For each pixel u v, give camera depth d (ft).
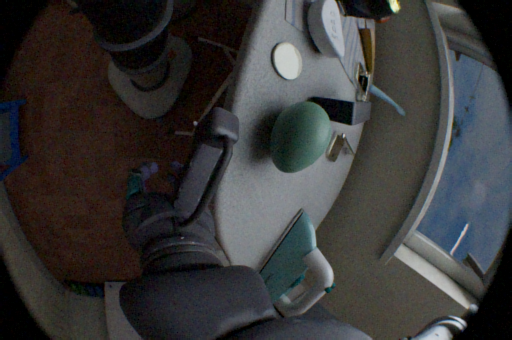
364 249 1.116
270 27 0.357
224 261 4.589
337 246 1.379
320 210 1.124
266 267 0.929
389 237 0.924
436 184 0.752
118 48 0.359
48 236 1.152
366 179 1.192
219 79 2.884
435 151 0.567
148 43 0.452
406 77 0.728
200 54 2.423
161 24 0.417
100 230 2.389
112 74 1.204
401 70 0.750
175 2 1.135
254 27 0.347
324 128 0.394
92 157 1.928
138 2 0.168
